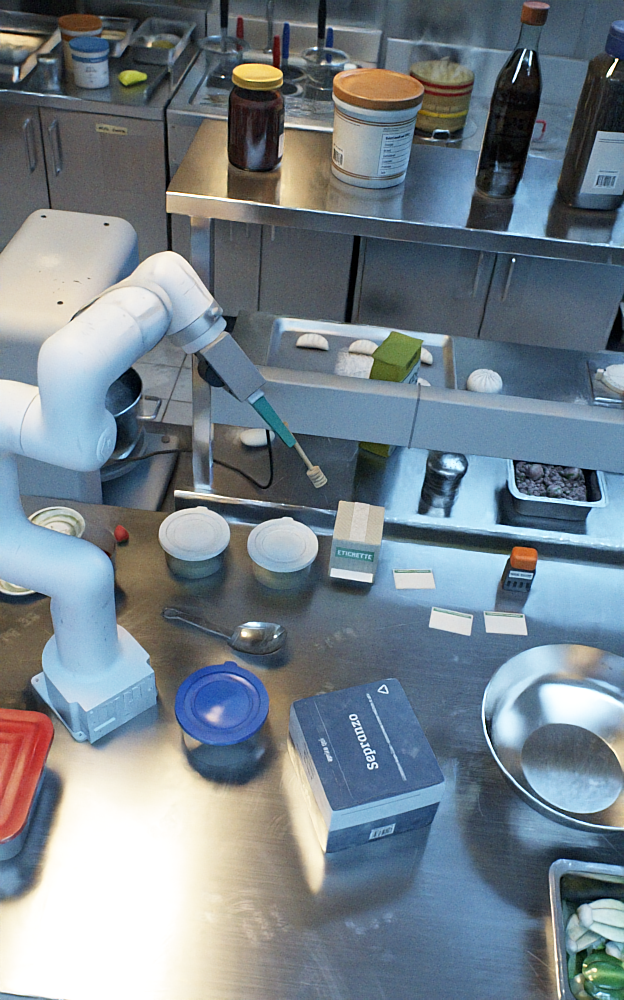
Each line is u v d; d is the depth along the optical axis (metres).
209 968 1.068
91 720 1.237
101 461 1.053
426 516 1.608
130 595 1.465
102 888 1.125
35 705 1.305
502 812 1.241
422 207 1.271
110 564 1.167
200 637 1.415
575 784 1.280
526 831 1.223
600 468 1.495
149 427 2.336
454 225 1.239
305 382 1.444
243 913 1.116
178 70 3.193
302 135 1.421
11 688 1.322
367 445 1.806
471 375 1.975
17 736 1.168
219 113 2.941
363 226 1.249
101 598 1.165
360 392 1.441
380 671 1.395
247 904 1.124
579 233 1.251
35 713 1.190
